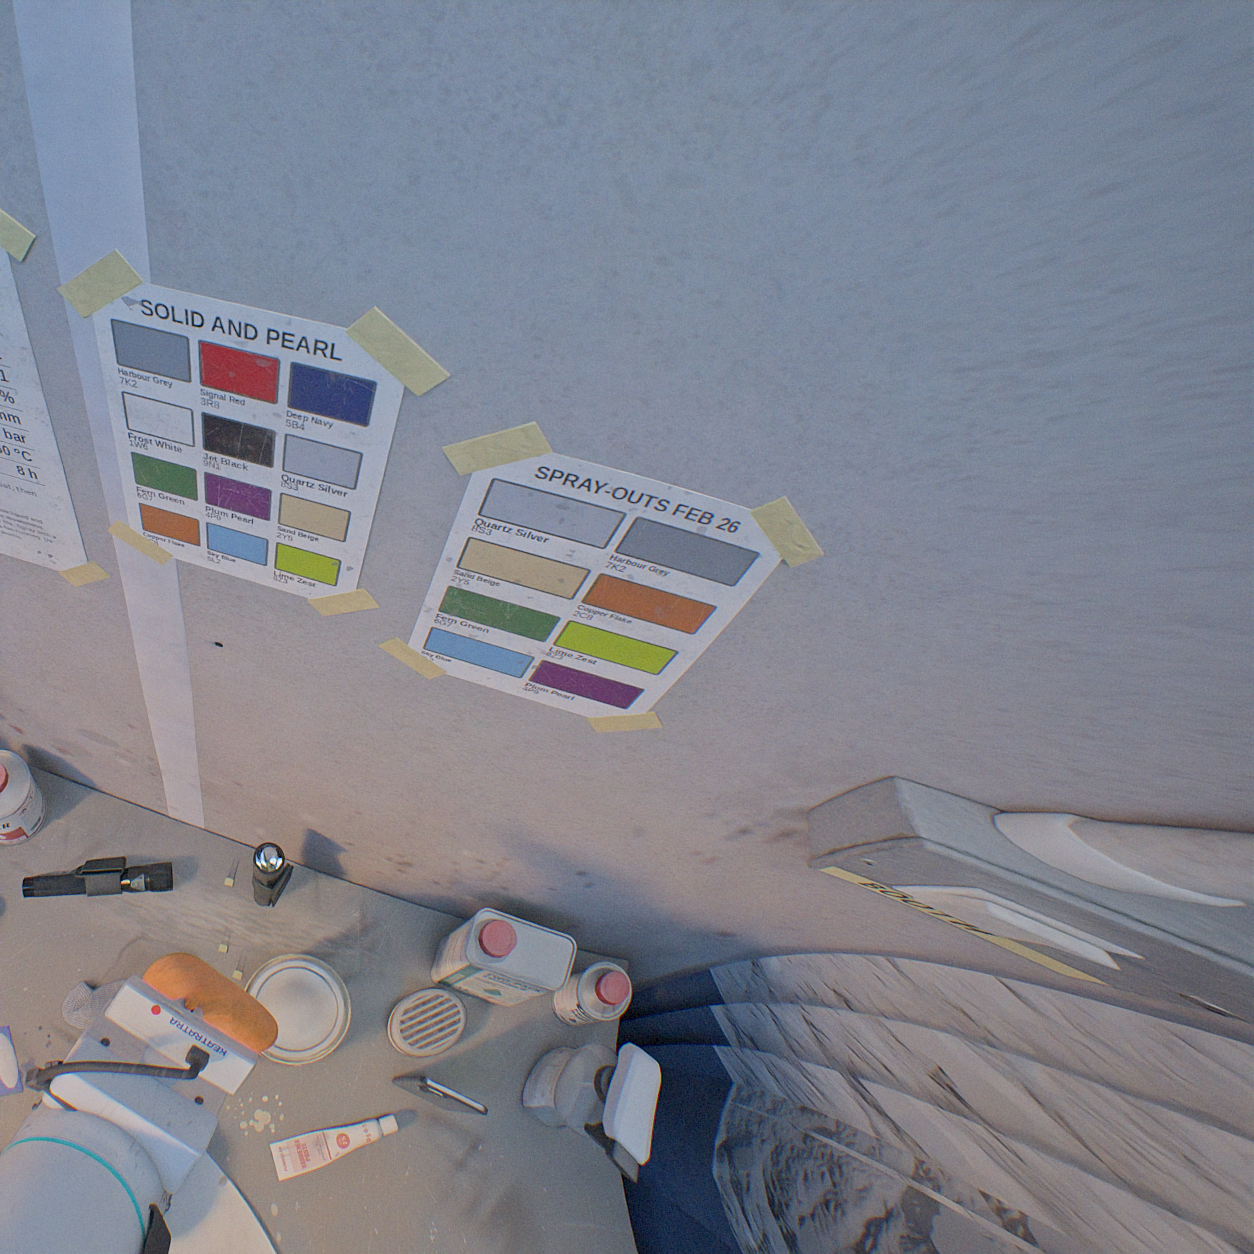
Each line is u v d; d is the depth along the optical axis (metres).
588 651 0.434
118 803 1.002
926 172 0.206
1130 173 0.206
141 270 0.336
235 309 0.335
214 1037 0.423
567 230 0.259
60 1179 0.352
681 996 0.841
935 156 0.204
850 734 0.407
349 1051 0.826
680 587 0.369
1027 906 0.404
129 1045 0.497
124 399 0.404
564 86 0.221
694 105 0.209
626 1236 0.732
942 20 0.189
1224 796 0.362
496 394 0.324
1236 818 0.370
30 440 0.462
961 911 0.422
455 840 0.728
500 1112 0.776
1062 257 0.217
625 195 0.241
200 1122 0.406
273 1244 0.713
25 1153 0.368
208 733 0.731
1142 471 0.258
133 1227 0.357
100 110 0.283
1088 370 0.237
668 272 0.256
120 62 0.265
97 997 0.850
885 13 0.188
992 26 0.190
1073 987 0.535
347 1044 0.831
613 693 0.456
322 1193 0.734
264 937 0.906
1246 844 0.364
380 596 0.464
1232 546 0.274
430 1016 0.816
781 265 0.235
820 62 0.194
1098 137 0.202
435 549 0.414
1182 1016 0.511
